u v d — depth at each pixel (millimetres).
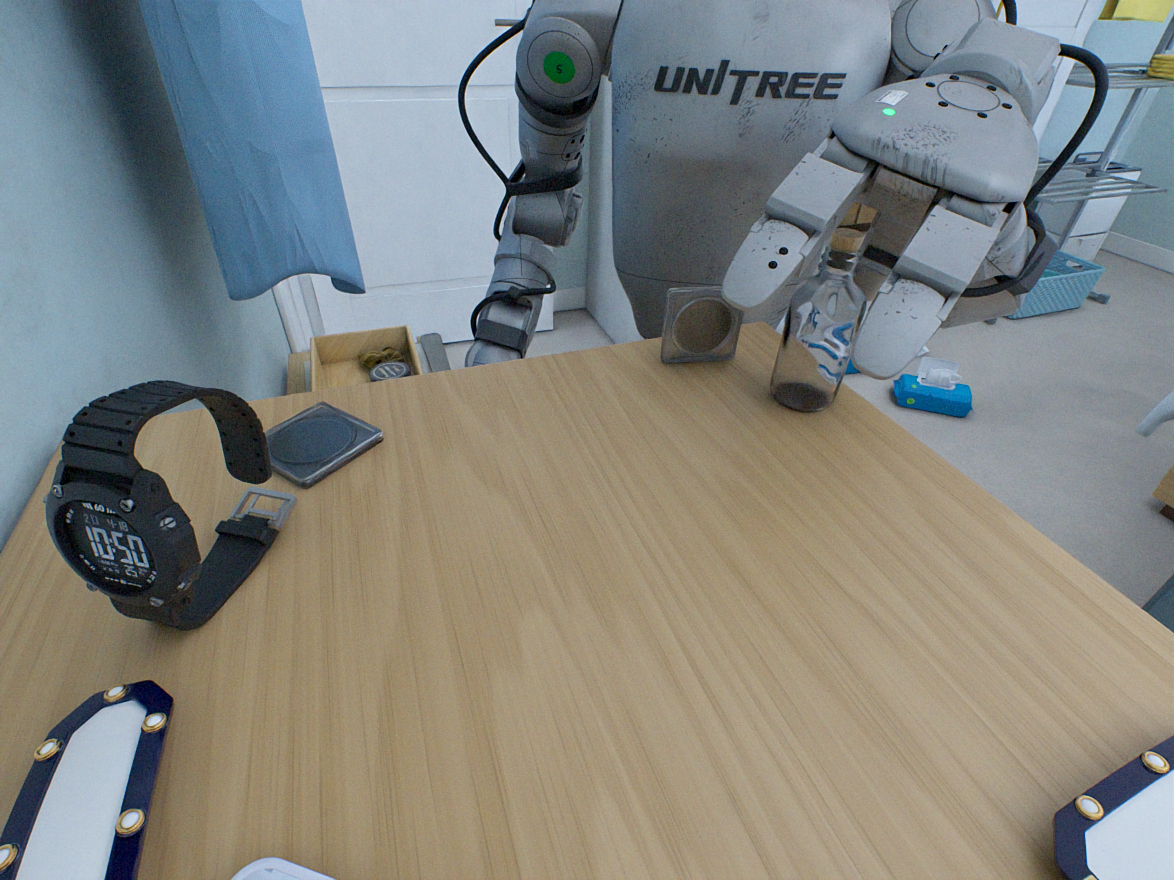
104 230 457
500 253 627
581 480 303
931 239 234
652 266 538
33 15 414
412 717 204
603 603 244
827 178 252
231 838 174
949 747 201
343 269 528
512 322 609
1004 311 449
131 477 187
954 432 1933
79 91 464
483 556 262
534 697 211
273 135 448
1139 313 2705
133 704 195
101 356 411
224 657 220
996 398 2103
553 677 217
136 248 514
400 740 198
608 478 305
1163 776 181
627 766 193
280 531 270
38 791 169
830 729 205
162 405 196
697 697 213
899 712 210
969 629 238
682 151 467
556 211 627
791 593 250
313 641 226
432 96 1817
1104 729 207
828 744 201
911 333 224
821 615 242
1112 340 2484
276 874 161
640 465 314
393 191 1932
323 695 209
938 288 230
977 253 230
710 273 532
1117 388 2179
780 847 176
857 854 175
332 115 1762
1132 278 3043
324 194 486
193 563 201
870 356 225
